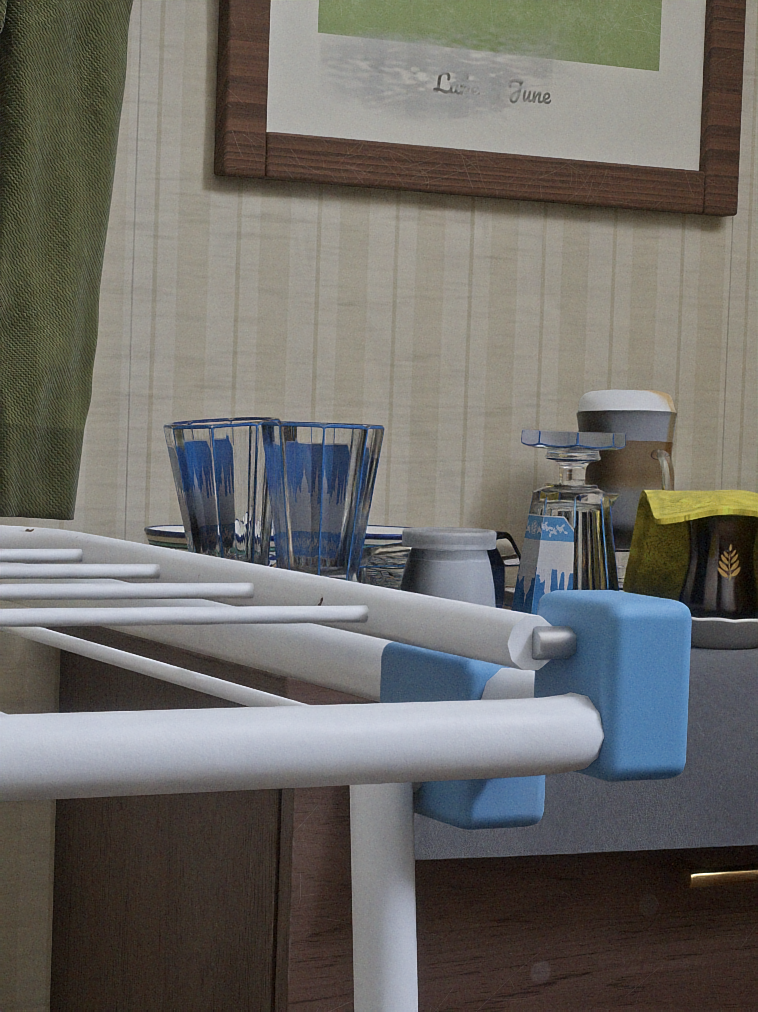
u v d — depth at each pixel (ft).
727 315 6.602
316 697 4.604
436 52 6.096
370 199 6.077
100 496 5.786
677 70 6.435
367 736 1.546
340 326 6.058
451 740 1.573
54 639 2.047
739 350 6.627
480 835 4.615
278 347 5.982
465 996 4.840
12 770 1.434
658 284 6.492
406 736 1.558
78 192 5.183
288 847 4.657
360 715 1.553
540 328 6.329
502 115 6.195
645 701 1.656
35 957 5.775
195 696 5.044
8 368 5.161
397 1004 1.826
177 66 5.816
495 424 6.282
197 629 2.279
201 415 5.896
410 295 6.145
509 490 6.313
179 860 5.109
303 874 4.656
